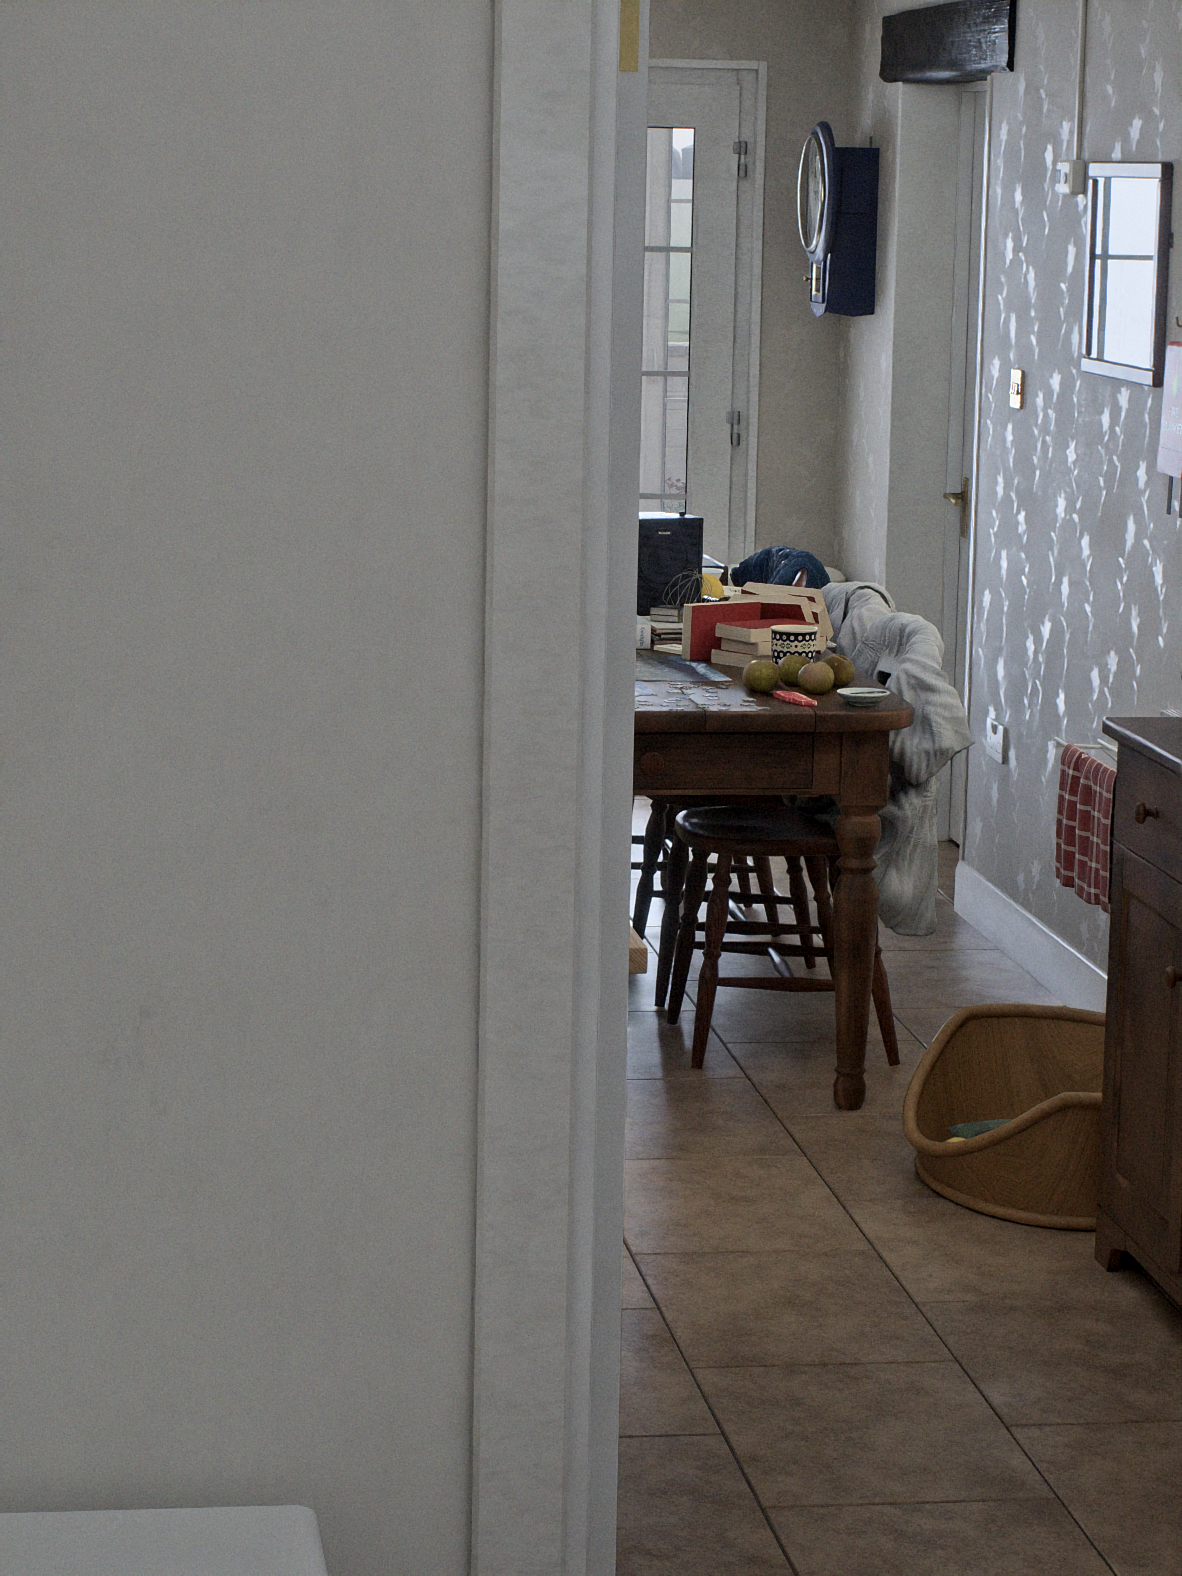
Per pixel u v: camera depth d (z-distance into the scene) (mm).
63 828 2395
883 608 7665
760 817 7470
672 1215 6218
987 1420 5226
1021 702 8277
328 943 2431
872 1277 5892
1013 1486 4965
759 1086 7104
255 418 2368
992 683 8536
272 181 2344
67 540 2364
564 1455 2496
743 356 10232
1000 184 8444
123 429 2357
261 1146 2447
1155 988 5677
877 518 9741
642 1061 7284
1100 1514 4867
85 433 2355
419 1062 2452
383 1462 2495
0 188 2322
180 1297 2457
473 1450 2489
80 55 2315
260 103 2335
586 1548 2525
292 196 2348
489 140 2358
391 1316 2479
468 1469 2504
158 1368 2463
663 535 7898
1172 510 7140
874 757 6805
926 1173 6430
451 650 2410
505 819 2417
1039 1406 5290
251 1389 2474
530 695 2405
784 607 7434
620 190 2532
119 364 2350
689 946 7548
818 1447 5102
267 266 2353
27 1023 2413
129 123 2326
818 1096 7036
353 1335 2477
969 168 9463
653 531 7888
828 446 10253
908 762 7105
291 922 2425
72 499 2360
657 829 8030
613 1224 2653
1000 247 8447
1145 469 7318
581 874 2446
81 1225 2440
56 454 2354
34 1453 2461
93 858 2400
